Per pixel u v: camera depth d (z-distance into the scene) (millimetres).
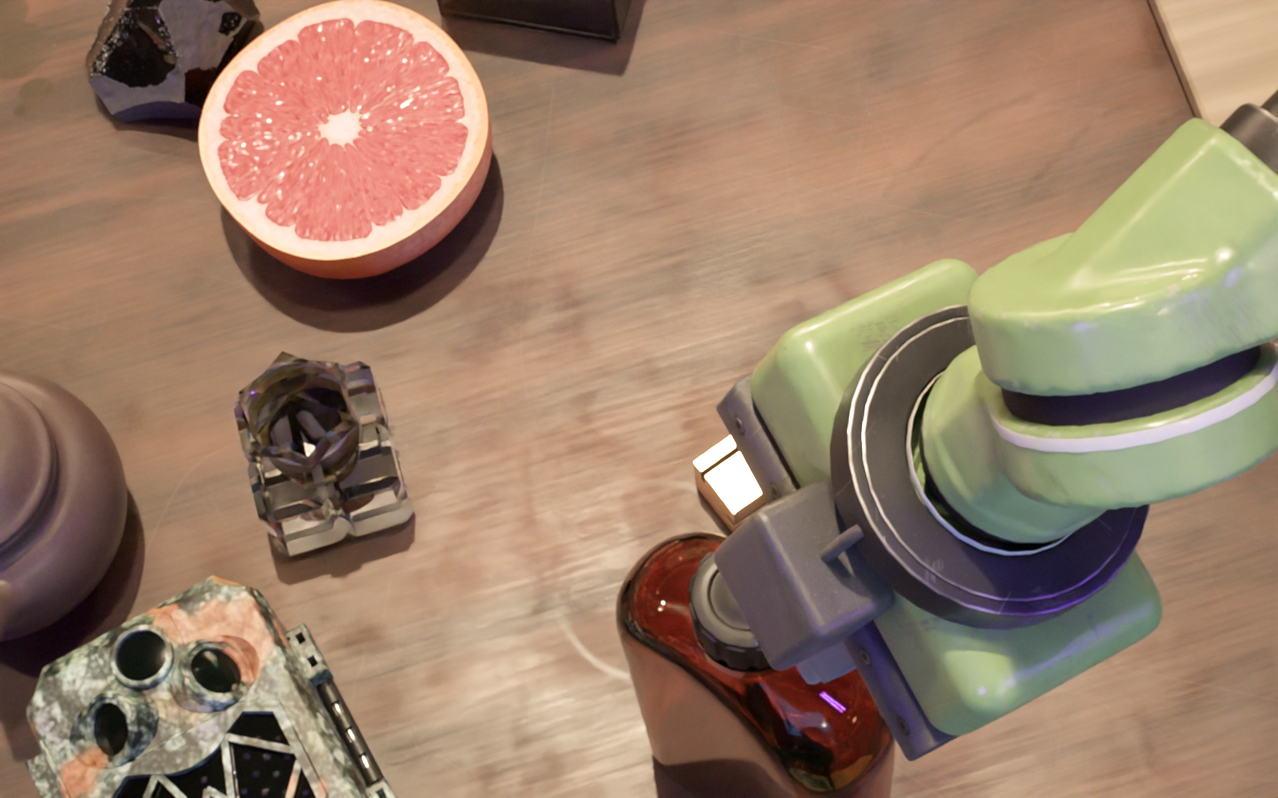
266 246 874
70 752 777
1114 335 412
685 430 874
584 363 888
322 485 819
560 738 831
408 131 884
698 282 898
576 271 904
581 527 862
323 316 904
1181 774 810
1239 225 415
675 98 931
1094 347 414
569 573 855
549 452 875
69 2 969
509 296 901
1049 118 915
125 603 863
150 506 877
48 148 942
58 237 926
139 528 874
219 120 892
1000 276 444
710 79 933
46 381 844
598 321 895
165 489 880
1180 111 913
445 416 883
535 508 866
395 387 890
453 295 903
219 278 913
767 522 505
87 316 911
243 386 894
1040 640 499
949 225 900
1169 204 421
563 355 890
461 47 947
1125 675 826
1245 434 422
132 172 935
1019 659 497
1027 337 420
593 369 887
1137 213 425
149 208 928
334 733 781
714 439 872
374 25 903
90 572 826
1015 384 427
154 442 888
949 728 514
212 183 881
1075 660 502
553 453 874
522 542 861
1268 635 828
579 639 845
